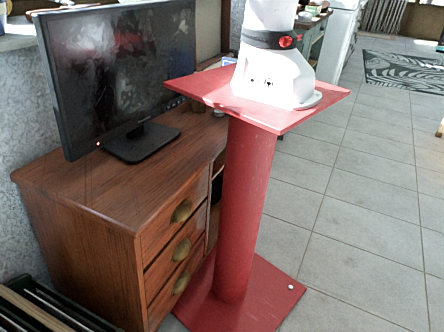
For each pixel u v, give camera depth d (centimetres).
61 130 70.3
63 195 74.7
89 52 68.5
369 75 384.8
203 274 130.3
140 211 71.9
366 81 364.1
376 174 203.3
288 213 166.8
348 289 130.1
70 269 94.0
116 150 90.0
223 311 117.3
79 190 76.6
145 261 78.7
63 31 61.7
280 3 64.2
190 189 91.1
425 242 155.3
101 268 84.3
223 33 155.1
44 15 57.7
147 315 90.5
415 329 117.5
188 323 112.6
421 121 279.1
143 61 84.1
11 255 90.7
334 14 261.4
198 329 111.0
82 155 76.6
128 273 78.8
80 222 77.4
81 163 86.1
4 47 69.3
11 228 87.8
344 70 396.9
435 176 205.8
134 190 78.0
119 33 73.9
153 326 97.0
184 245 96.5
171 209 83.5
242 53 71.7
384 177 201.0
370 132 254.0
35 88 81.8
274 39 67.3
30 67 78.8
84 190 76.7
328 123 263.0
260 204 94.8
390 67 421.8
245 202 91.9
